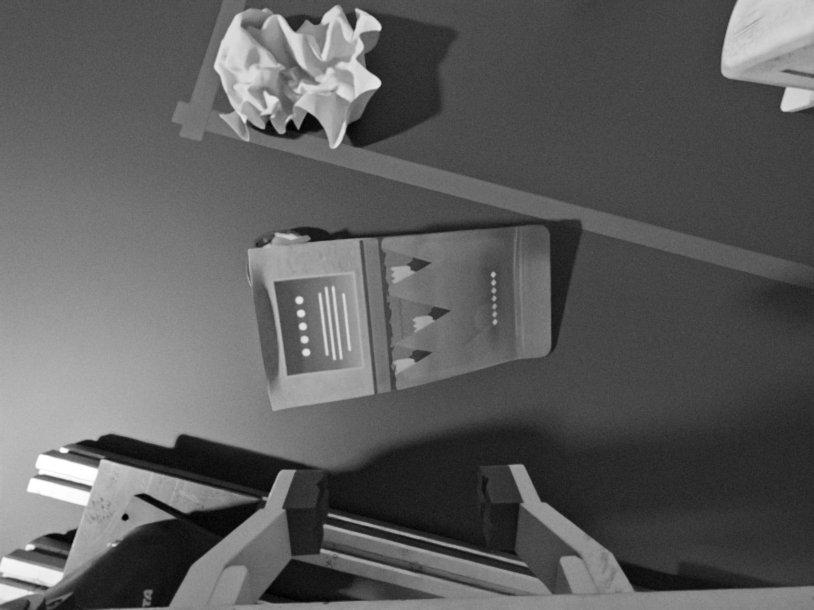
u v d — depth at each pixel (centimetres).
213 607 7.2
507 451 32.6
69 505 31.1
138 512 27.5
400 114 35.9
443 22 37.2
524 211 35.1
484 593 28.4
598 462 32.7
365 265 26.8
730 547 32.2
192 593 8.0
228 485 31.0
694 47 37.6
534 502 10.5
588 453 32.8
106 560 22.8
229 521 27.9
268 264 25.5
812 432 33.5
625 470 32.7
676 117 36.7
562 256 34.8
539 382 33.4
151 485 28.1
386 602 7.2
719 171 36.2
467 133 35.9
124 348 32.7
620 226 35.2
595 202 35.5
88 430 31.8
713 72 37.4
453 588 28.4
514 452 32.6
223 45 33.7
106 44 35.9
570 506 32.2
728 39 17.2
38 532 30.8
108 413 32.0
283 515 10.2
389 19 37.0
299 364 27.4
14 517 30.9
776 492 32.9
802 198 36.1
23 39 35.7
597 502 32.3
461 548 30.5
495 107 36.3
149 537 25.6
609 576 8.4
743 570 32.0
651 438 33.1
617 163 36.0
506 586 28.5
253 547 9.4
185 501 28.0
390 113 35.9
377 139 35.6
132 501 27.5
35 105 35.0
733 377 33.9
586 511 32.2
